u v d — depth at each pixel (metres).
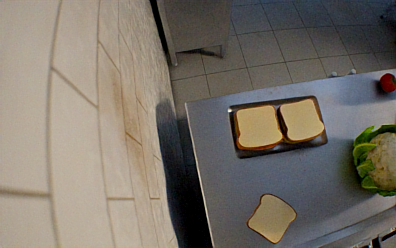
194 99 1.665
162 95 1.003
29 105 0.134
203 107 0.689
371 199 0.601
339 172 0.628
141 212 0.352
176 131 1.405
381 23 1.878
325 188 0.617
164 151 0.749
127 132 0.372
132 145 0.387
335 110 0.681
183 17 1.266
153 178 0.500
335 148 0.648
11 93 0.116
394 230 0.499
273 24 1.842
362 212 0.592
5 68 0.111
